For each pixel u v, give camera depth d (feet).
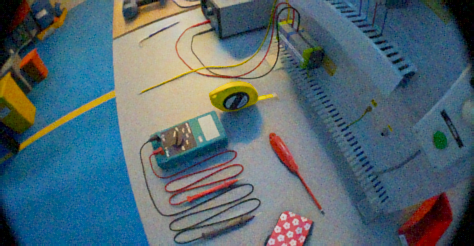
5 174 4.602
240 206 1.567
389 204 1.219
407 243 1.198
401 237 1.275
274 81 2.094
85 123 5.458
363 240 1.360
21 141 5.253
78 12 9.146
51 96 6.109
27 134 5.382
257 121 1.895
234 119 1.911
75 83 6.273
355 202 1.518
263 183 1.643
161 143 1.683
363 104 1.248
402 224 1.364
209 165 1.726
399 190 1.095
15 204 4.120
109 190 4.545
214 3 2.056
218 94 1.689
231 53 2.293
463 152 0.448
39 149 5.088
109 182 4.640
